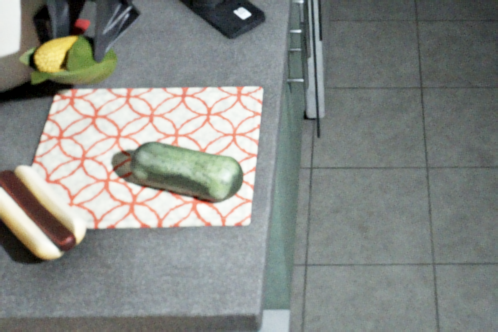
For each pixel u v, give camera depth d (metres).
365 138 2.441
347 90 2.579
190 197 1.116
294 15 2.030
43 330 1.014
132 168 1.109
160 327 1.015
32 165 1.150
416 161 2.383
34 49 1.081
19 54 1.212
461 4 2.882
